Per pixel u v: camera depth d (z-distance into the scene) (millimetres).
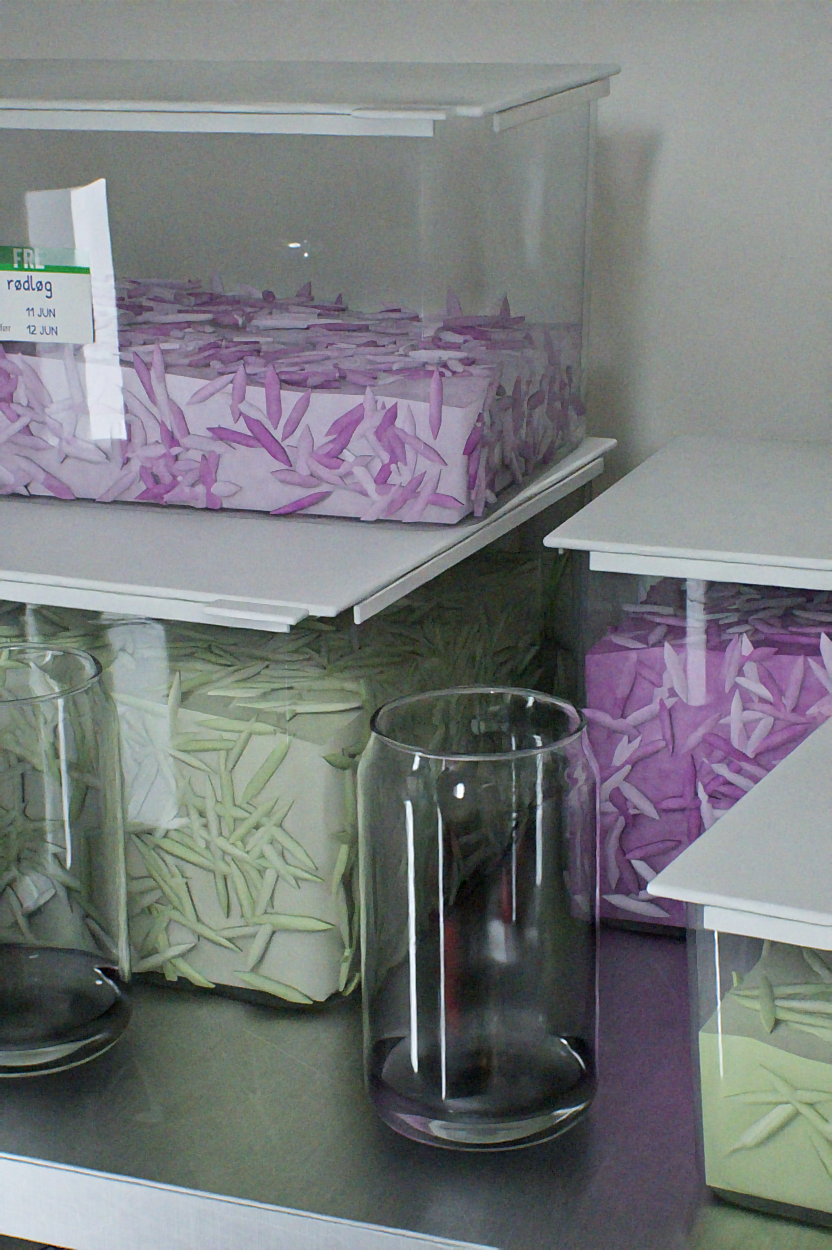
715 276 1115
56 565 889
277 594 849
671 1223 754
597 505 960
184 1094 839
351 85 948
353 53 1150
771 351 1114
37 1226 805
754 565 891
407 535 922
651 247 1122
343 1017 893
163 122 901
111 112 907
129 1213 790
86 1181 793
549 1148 799
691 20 1088
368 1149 801
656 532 920
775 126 1087
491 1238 748
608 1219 757
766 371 1118
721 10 1082
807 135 1083
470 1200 769
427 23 1133
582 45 1109
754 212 1100
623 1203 766
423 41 1136
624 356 1141
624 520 938
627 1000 902
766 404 1122
